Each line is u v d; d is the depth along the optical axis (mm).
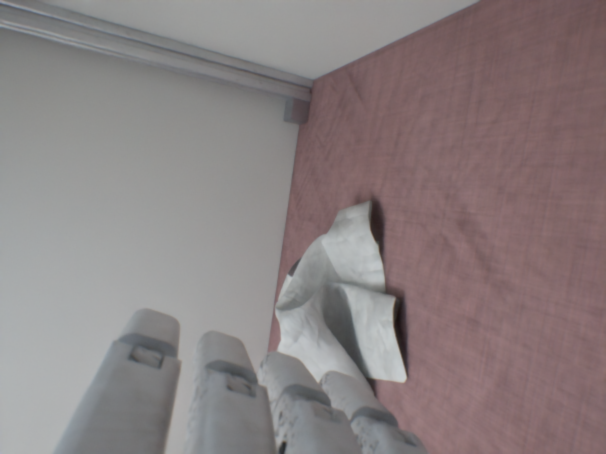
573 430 323
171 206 776
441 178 476
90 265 735
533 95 382
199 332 825
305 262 658
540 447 344
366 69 645
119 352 83
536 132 376
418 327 486
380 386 537
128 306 767
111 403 69
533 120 380
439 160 482
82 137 707
